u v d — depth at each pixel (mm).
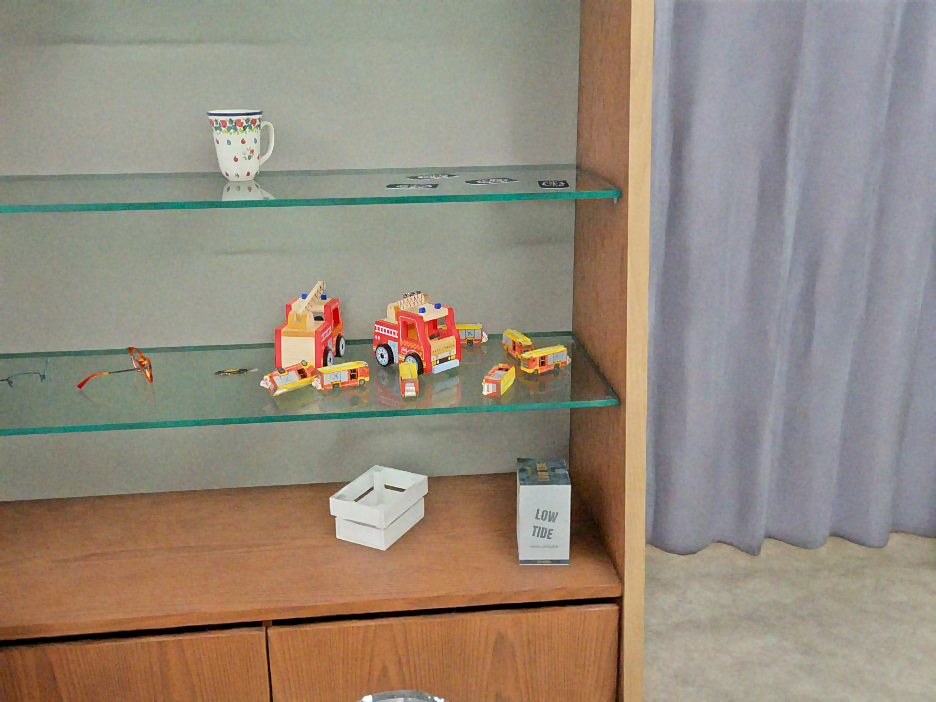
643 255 1514
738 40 2113
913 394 2487
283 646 1609
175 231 1835
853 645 2169
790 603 2330
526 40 1788
